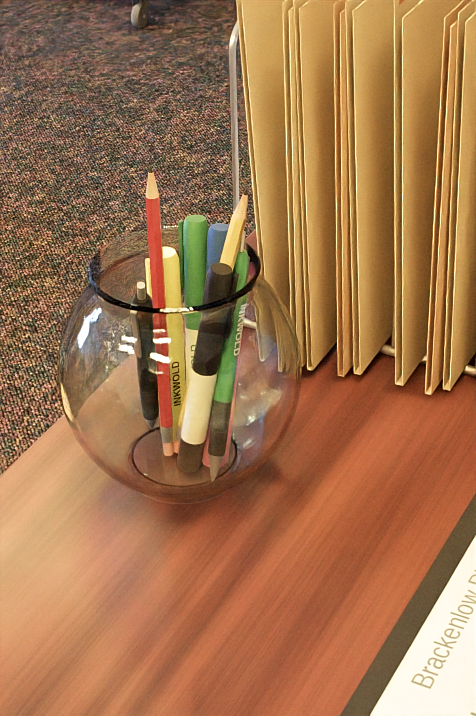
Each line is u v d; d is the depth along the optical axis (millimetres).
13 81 4084
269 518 756
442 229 780
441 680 650
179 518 758
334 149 822
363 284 830
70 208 3407
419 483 778
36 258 3205
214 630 687
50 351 2879
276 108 815
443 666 657
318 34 770
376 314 860
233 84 836
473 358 881
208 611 698
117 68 4148
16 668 669
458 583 704
